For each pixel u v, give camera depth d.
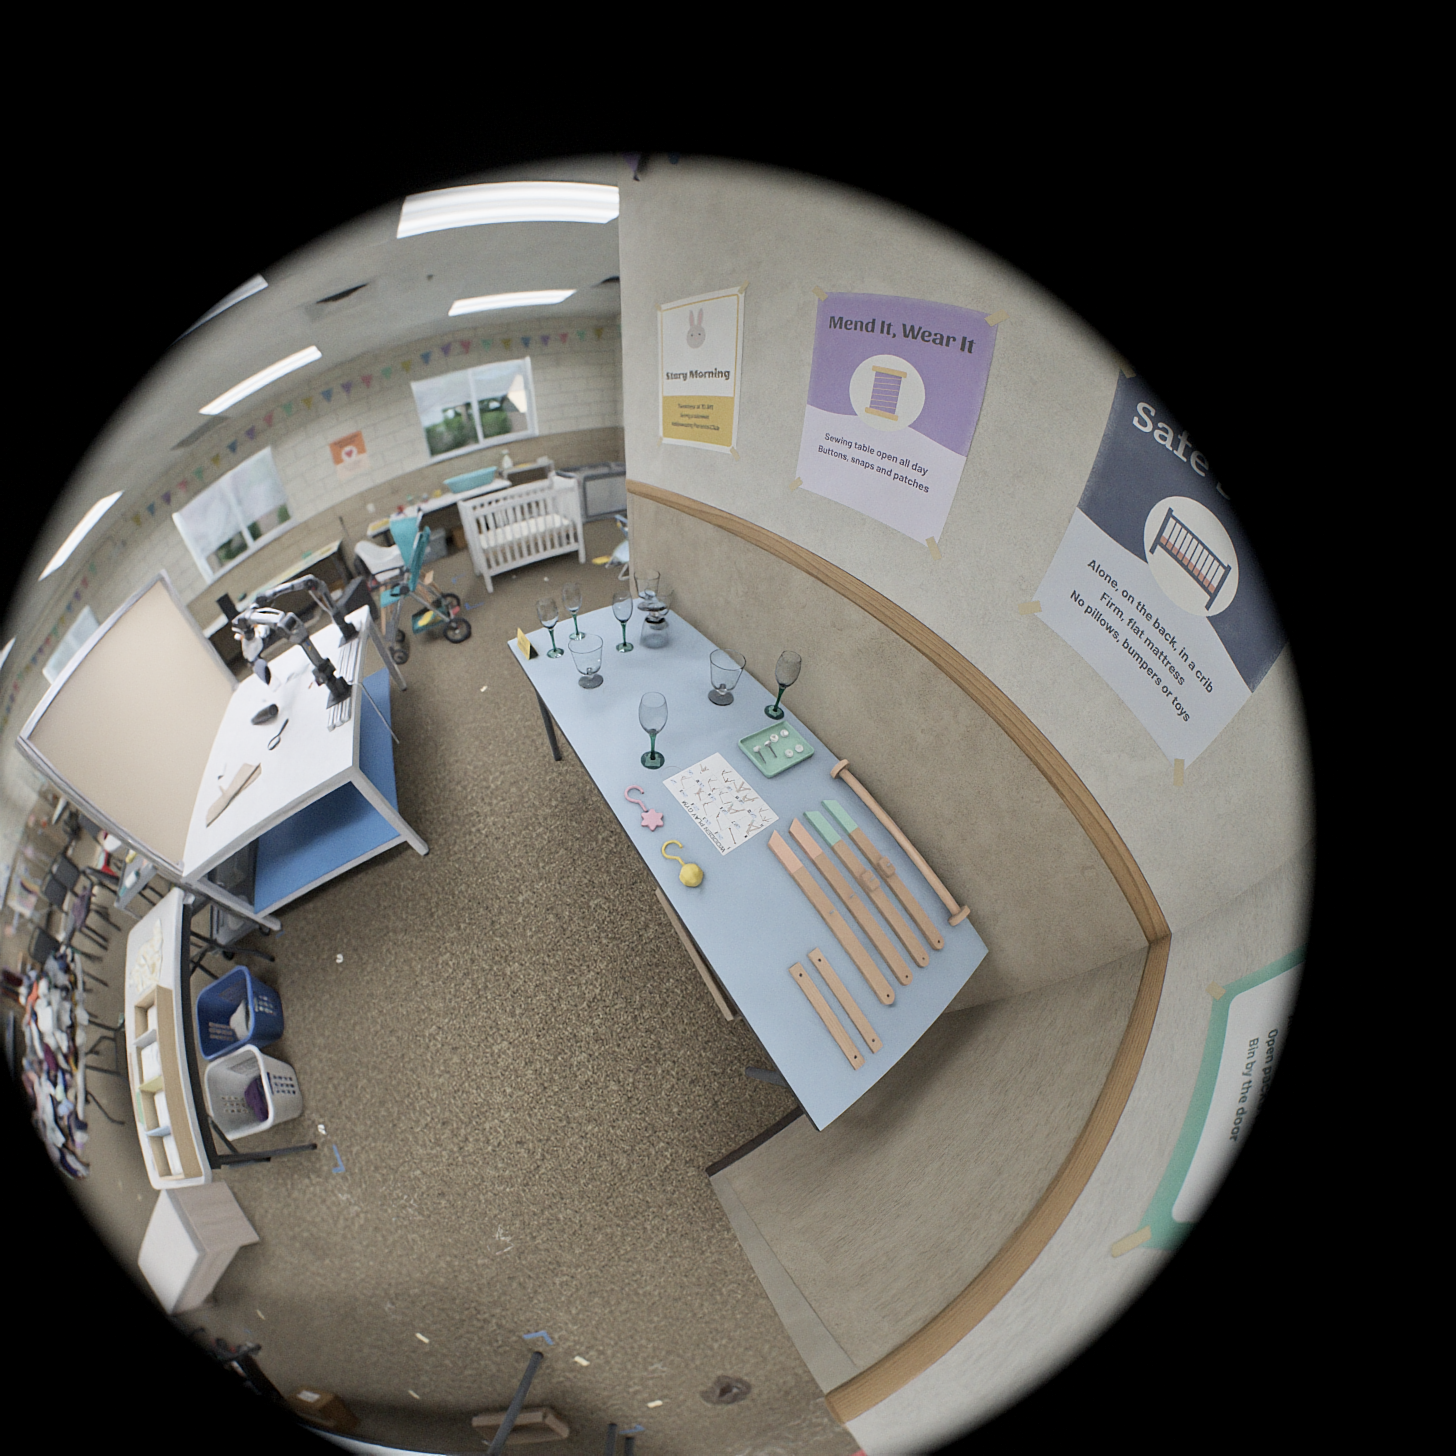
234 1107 0.965
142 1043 0.512
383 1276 0.768
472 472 3.447
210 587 2.343
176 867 0.918
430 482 3.313
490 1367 0.566
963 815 0.794
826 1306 0.278
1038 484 0.263
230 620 1.926
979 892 0.815
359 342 1.066
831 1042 0.739
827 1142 0.846
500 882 1.737
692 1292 0.857
